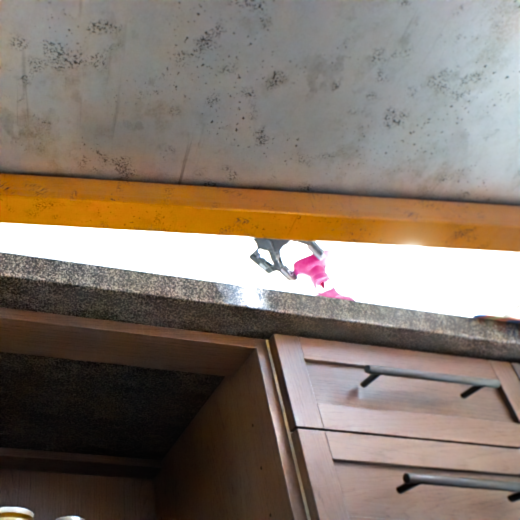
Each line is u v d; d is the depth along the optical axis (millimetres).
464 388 758
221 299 695
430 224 510
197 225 512
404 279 2487
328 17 390
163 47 408
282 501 632
